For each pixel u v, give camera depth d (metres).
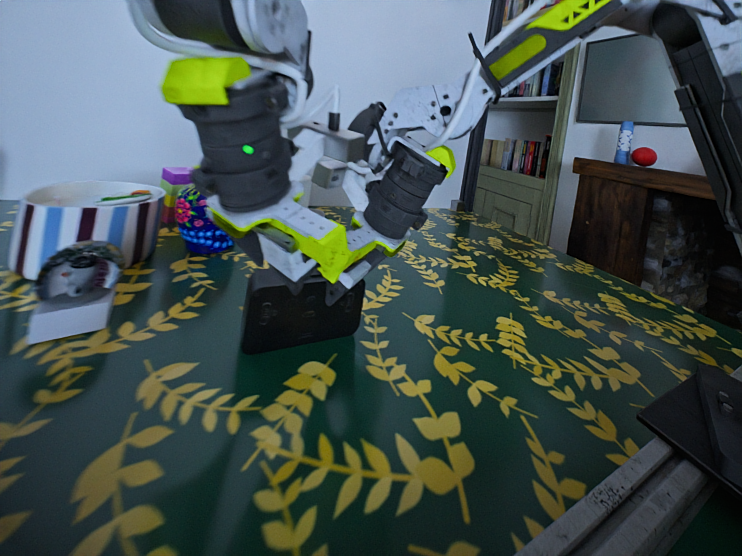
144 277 0.399
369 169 0.338
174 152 0.688
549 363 0.359
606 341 0.424
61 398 0.231
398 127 0.304
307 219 0.215
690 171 1.039
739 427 0.246
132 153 0.651
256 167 0.213
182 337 0.309
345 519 0.187
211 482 0.195
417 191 0.309
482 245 0.750
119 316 0.323
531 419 0.279
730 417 0.254
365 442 0.235
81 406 0.228
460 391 0.298
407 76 0.972
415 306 0.434
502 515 0.202
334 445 0.229
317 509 0.190
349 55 0.872
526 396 0.305
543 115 1.867
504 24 1.930
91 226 0.371
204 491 0.190
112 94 0.628
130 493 0.183
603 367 0.368
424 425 0.257
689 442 0.241
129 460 0.199
